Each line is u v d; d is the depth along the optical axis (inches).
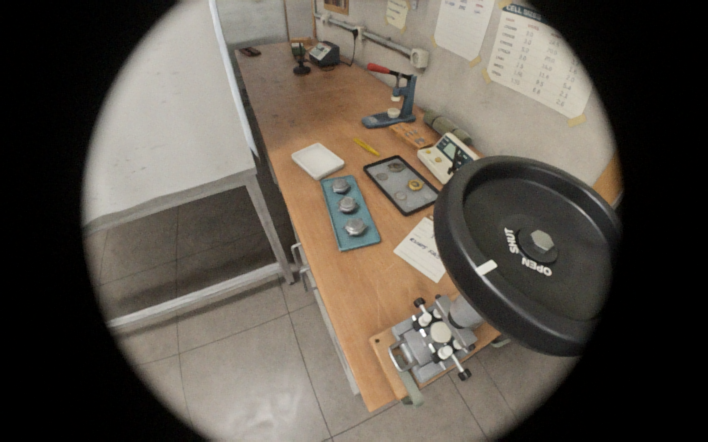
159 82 17.41
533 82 20.76
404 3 32.38
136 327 43.97
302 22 95.58
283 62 52.49
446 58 29.65
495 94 25.19
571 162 19.94
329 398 38.62
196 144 22.53
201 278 52.91
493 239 6.38
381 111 35.96
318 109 36.02
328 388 39.70
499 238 6.46
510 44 21.32
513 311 4.19
